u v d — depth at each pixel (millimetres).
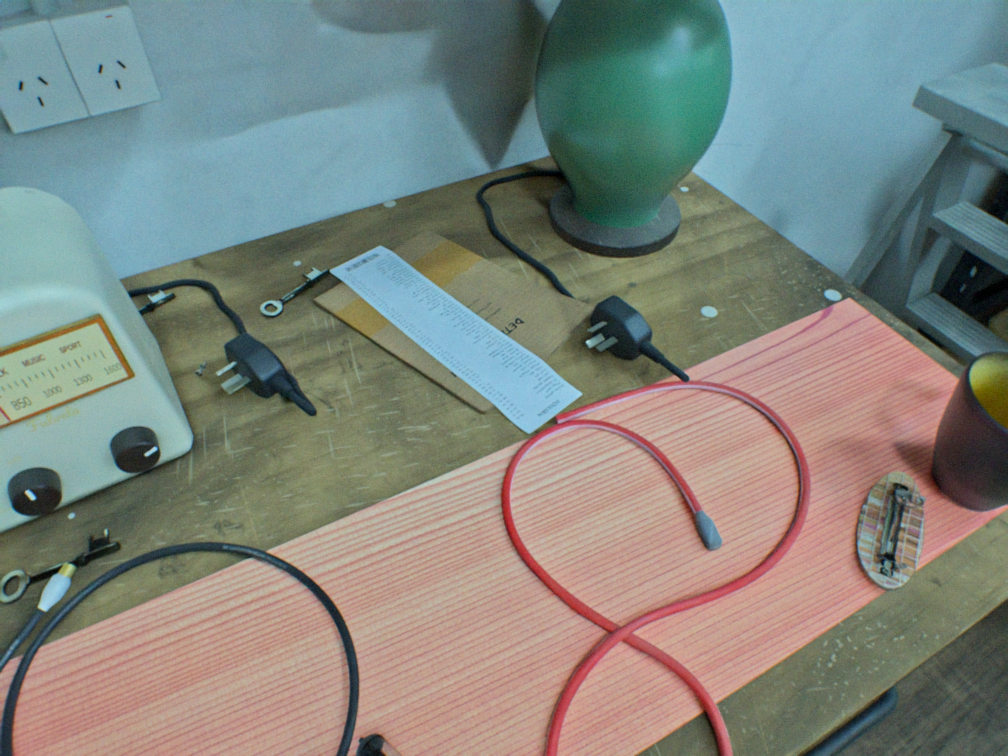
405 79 686
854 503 470
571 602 416
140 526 463
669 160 579
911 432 513
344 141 697
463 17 672
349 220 717
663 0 517
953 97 813
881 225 940
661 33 516
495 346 576
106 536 450
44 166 577
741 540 451
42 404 400
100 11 497
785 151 1056
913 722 1194
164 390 460
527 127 795
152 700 381
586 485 482
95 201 616
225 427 523
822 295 629
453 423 525
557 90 566
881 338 586
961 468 435
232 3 567
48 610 420
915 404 533
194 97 601
